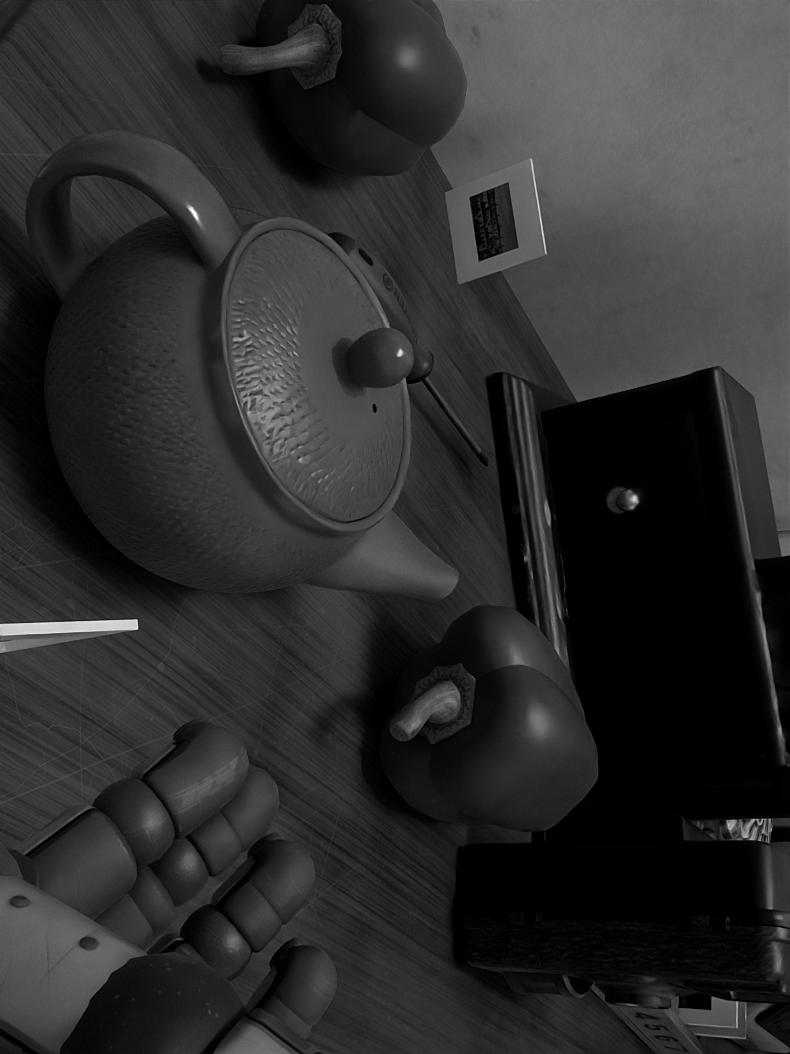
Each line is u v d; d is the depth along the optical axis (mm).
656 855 372
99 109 310
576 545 517
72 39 305
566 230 576
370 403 273
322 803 345
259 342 241
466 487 485
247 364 239
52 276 262
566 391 632
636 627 553
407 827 388
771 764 457
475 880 407
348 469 262
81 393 243
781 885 356
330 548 274
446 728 356
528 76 506
